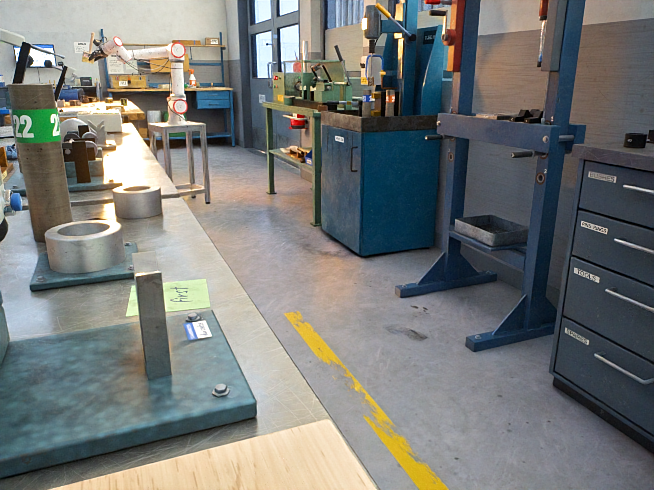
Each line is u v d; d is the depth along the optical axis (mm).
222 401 336
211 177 5835
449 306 2608
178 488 173
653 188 1467
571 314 1790
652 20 1977
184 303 512
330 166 3516
